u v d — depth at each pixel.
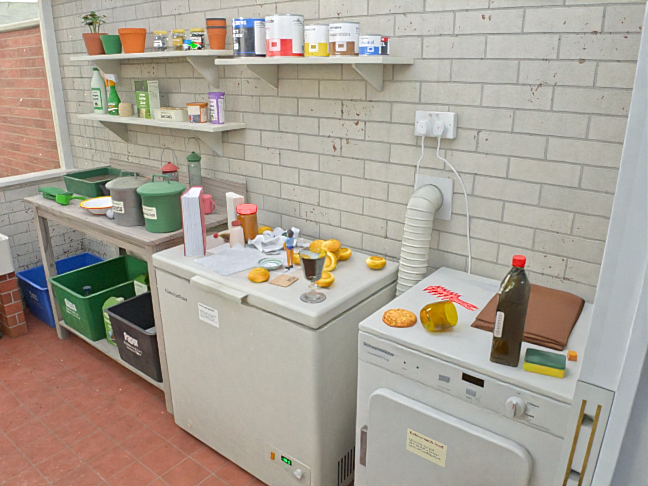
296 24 1.866
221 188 2.493
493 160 1.662
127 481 1.964
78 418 2.321
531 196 1.616
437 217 1.833
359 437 1.582
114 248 3.413
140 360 2.428
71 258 3.517
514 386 1.200
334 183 2.099
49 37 3.166
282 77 2.120
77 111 3.252
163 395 2.500
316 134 2.089
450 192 1.776
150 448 2.144
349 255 1.897
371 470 1.536
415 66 1.743
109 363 2.767
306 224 2.257
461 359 1.272
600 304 0.707
